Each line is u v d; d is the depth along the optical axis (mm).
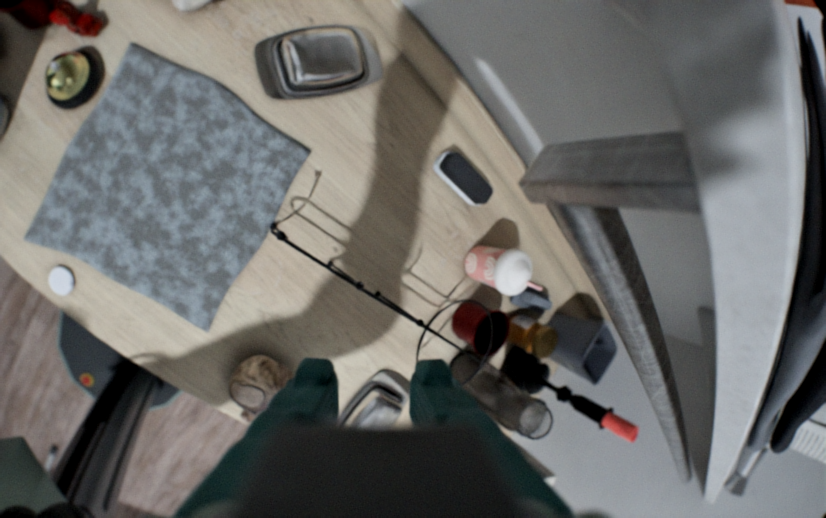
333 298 506
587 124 388
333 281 501
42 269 300
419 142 524
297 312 483
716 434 146
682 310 551
